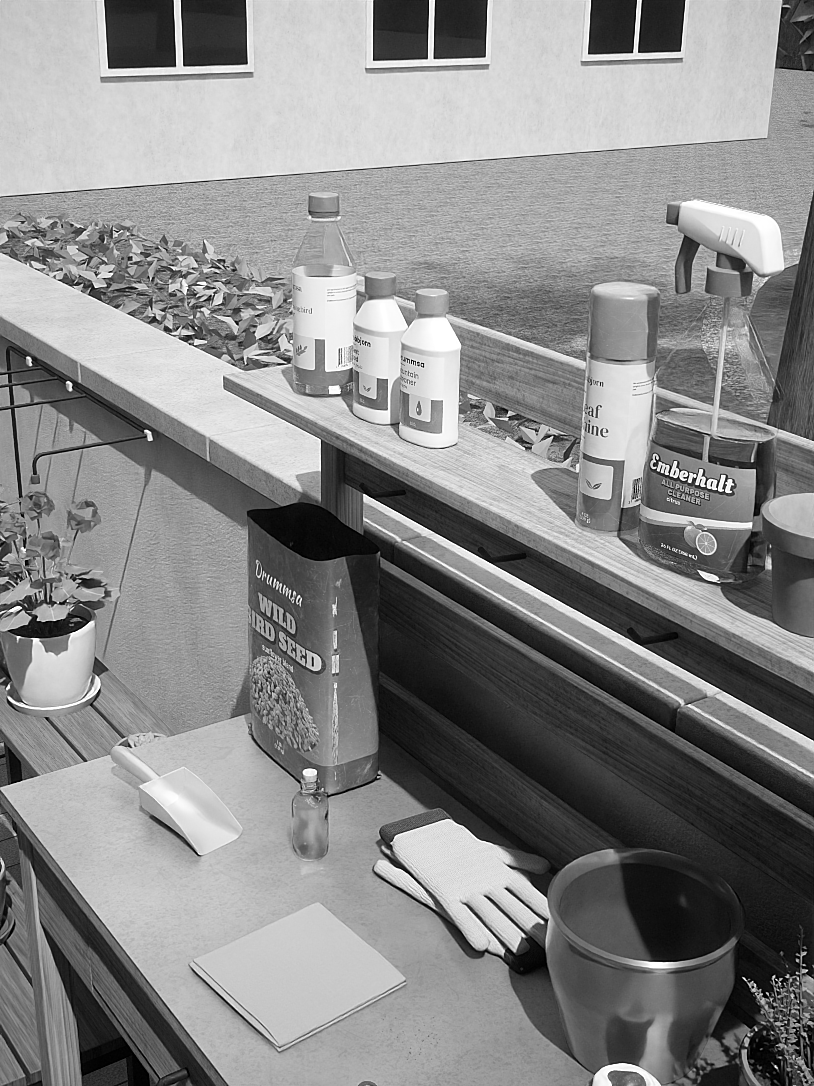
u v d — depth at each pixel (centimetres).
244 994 134.3
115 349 257.3
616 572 114.8
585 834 149.2
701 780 132.5
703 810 133.1
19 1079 196.3
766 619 107.1
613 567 115.6
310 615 159.0
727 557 110.6
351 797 167.2
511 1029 131.7
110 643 270.9
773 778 129.5
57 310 283.8
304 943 141.6
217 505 219.4
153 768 172.4
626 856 132.4
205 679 236.8
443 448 142.5
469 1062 127.7
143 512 244.4
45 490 284.0
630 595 113.9
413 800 166.9
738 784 128.7
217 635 229.2
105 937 145.6
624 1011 119.7
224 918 146.0
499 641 155.0
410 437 143.5
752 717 136.9
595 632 153.5
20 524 223.4
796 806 127.8
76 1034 180.2
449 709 176.1
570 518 125.5
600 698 143.0
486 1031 131.4
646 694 141.8
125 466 246.9
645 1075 117.0
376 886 151.4
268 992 134.8
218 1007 133.7
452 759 167.9
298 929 143.5
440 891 145.7
